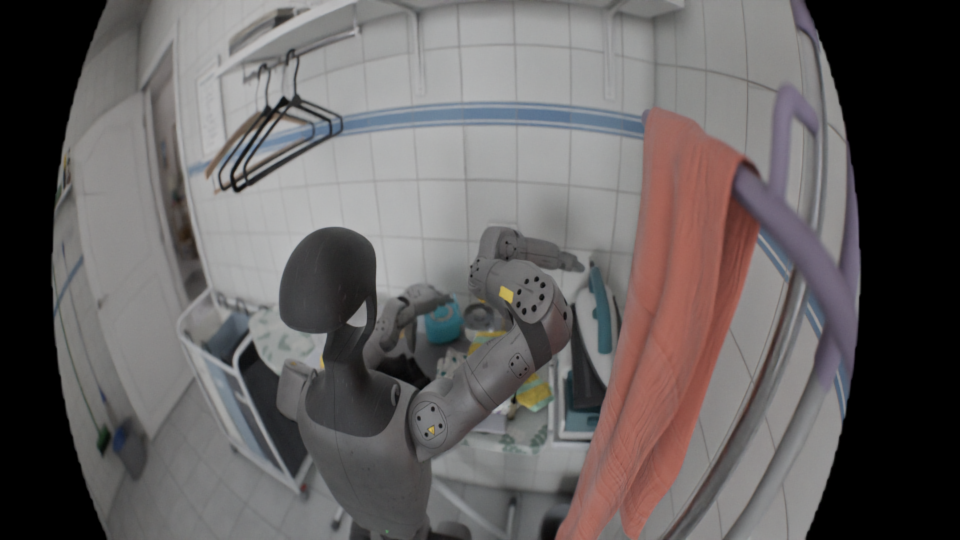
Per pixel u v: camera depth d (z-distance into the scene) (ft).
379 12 2.249
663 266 0.700
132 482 2.959
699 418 1.299
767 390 0.348
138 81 3.533
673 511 1.337
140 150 4.011
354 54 2.674
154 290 4.954
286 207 3.585
